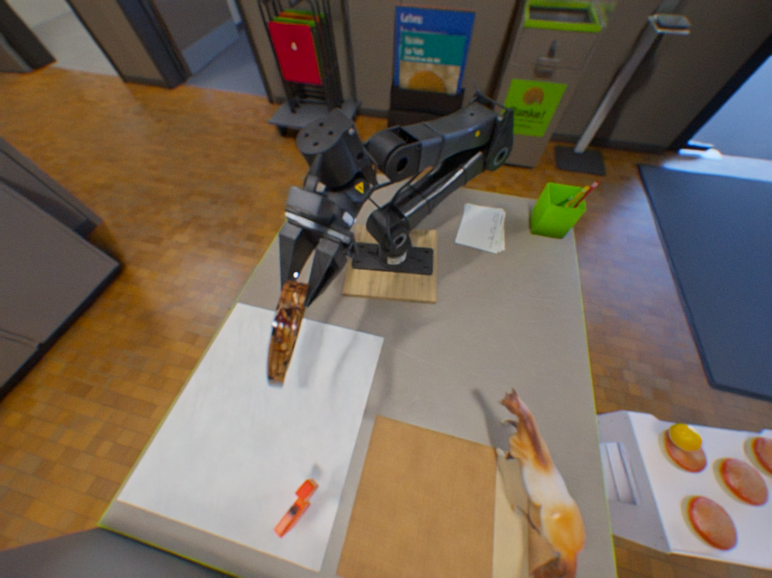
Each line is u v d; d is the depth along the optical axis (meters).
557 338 0.577
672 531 0.699
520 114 1.765
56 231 1.245
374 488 0.443
